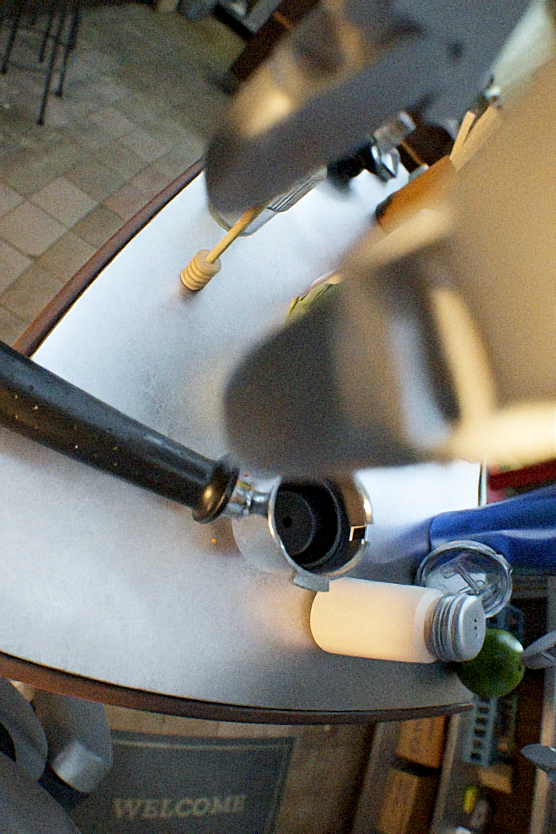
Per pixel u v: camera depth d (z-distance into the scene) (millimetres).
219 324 261
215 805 794
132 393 203
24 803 105
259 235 322
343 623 207
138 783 707
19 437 155
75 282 198
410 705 264
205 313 255
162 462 158
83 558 158
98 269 211
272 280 314
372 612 198
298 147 58
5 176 991
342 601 217
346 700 226
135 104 1500
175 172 1543
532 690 1177
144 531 183
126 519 179
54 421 138
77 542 159
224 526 215
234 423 52
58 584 146
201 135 1756
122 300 215
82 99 1291
